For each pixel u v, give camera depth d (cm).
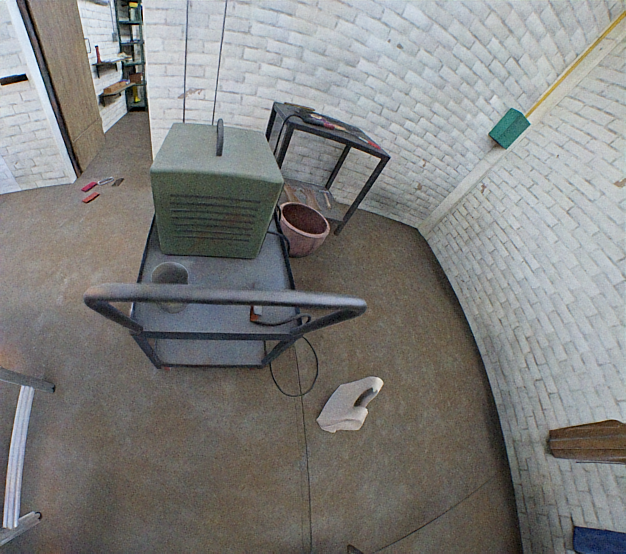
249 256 74.0
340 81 104.3
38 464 77.7
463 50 62.2
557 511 62.0
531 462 91.4
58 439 85.8
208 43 85.6
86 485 79.5
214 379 114.2
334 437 108.8
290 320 64.4
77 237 140.9
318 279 156.2
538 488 80.0
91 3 101.8
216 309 66.5
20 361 97.3
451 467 105.6
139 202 165.6
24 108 95.3
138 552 69.7
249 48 89.4
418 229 235.3
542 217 91.8
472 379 143.5
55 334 108.5
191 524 80.5
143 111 285.8
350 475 99.8
